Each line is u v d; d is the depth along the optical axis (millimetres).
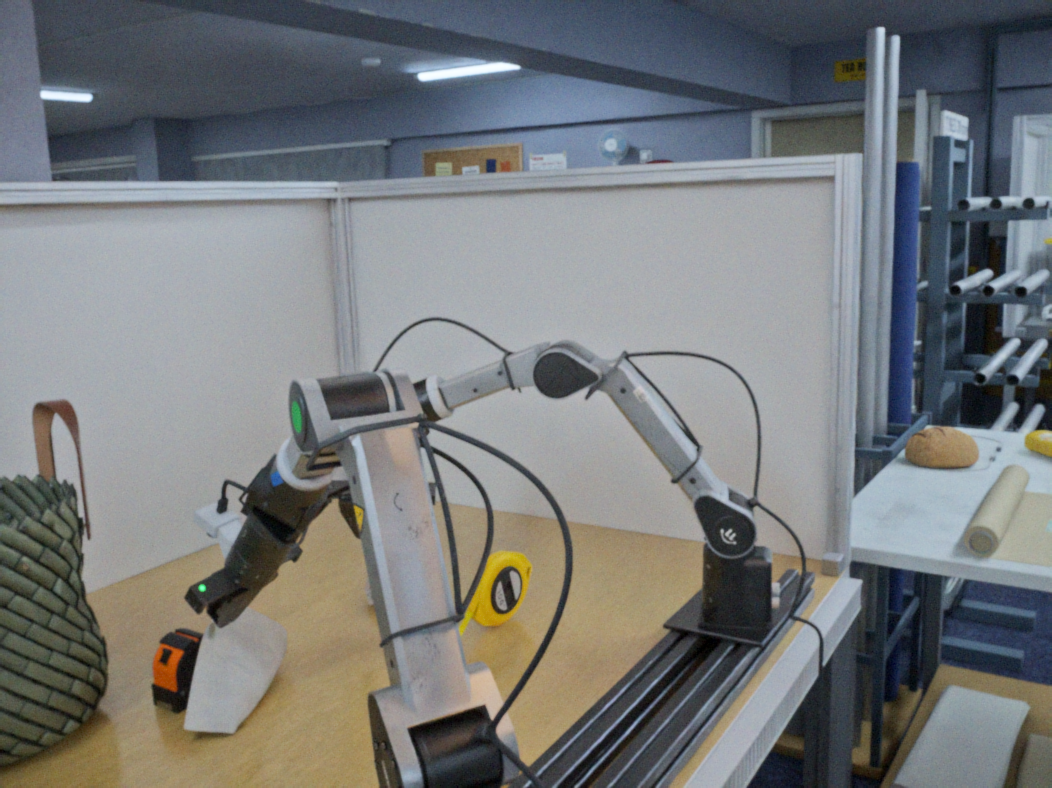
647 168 1556
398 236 1874
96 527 1518
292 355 1858
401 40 3179
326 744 1061
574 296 1699
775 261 1506
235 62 5611
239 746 1062
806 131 9296
